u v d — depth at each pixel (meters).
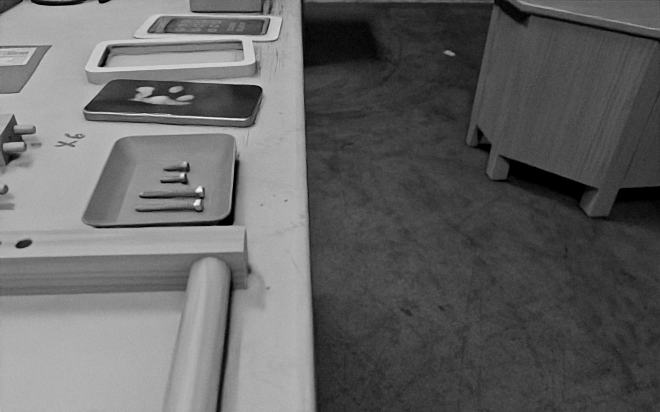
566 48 1.408
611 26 1.310
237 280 0.294
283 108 0.483
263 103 0.491
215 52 0.595
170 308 0.286
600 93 1.404
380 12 3.216
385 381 1.110
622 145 1.439
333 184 1.703
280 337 0.271
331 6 3.304
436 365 1.144
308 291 0.301
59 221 0.345
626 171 1.493
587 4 1.411
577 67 1.411
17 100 0.489
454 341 1.197
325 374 1.122
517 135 1.604
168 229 0.296
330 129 2.002
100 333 0.271
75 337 0.269
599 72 1.383
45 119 0.460
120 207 0.351
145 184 0.374
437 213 1.585
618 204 1.635
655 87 1.346
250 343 0.268
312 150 1.875
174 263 0.284
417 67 2.513
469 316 1.258
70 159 0.407
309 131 1.988
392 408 1.059
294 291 0.297
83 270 0.284
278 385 0.248
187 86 0.499
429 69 2.495
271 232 0.339
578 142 1.498
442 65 2.538
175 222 0.318
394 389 1.095
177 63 0.567
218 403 0.240
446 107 2.169
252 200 0.367
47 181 0.383
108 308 0.285
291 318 0.281
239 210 0.358
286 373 0.253
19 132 0.418
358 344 1.187
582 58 1.394
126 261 0.282
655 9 1.382
